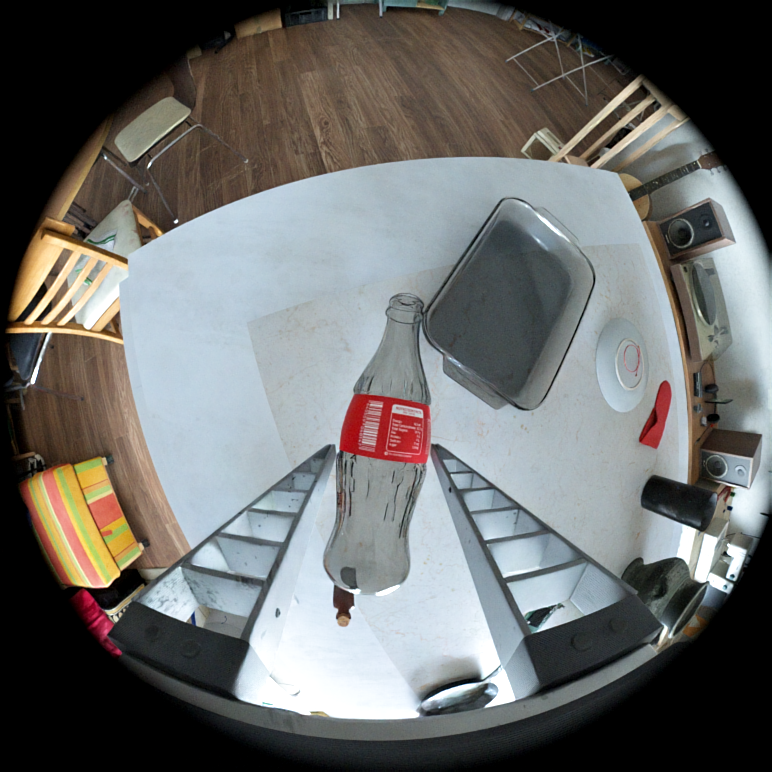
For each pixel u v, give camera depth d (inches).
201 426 15.31
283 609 2.17
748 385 27.60
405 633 17.27
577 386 19.15
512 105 53.73
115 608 26.07
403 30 48.68
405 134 48.98
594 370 19.45
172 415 14.96
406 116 48.99
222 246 15.36
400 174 17.13
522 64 55.54
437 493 17.50
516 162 18.63
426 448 5.67
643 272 20.83
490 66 53.20
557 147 45.02
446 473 4.64
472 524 3.13
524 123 54.09
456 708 18.04
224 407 15.57
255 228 15.70
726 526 25.47
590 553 19.91
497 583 2.15
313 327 16.30
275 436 16.08
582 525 19.57
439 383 17.46
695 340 29.31
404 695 17.44
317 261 16.38
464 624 18.02
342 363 16.57
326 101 46.02
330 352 16.46
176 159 40.75
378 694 17.05
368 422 5.31
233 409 15.66
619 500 20.30
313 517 3.82
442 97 50.41
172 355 14.94
